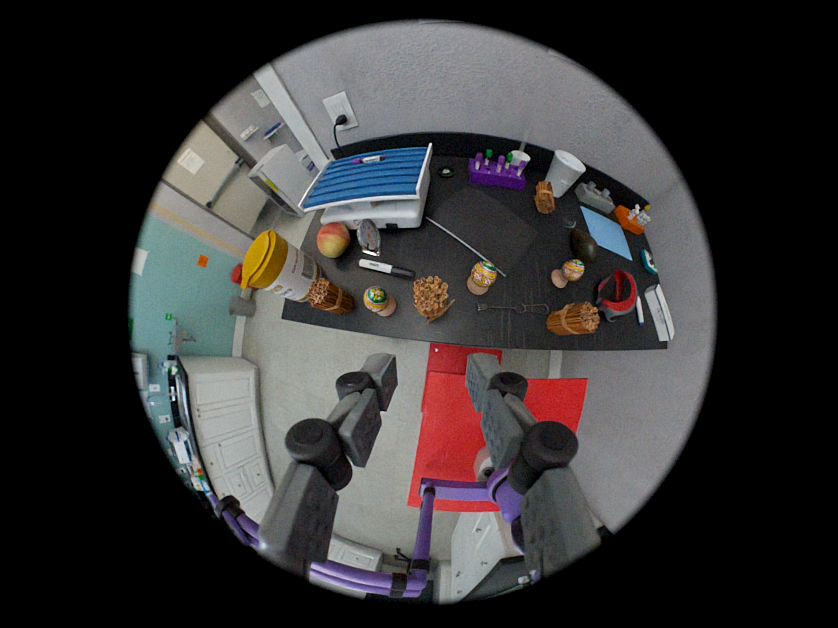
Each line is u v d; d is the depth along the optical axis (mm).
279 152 865
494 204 347
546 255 320
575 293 297
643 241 285
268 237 215
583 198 322
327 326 343
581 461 463
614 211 320
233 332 1306
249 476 723
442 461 297
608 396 472
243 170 963
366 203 299
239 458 717
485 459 252
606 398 481
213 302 1016
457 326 314
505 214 339
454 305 322
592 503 237
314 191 291
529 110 197
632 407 313
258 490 730
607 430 400
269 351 1354
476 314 315
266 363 1334
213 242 893
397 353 1220
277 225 1716
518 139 300
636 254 284
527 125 244
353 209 318
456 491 206
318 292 252
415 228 364
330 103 209
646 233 289
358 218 326
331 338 1296
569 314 227
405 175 263
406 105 250
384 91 203
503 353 1138
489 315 311
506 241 325
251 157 911
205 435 473
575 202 340
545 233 330
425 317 311
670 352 197
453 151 392
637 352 362
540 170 373
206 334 928
